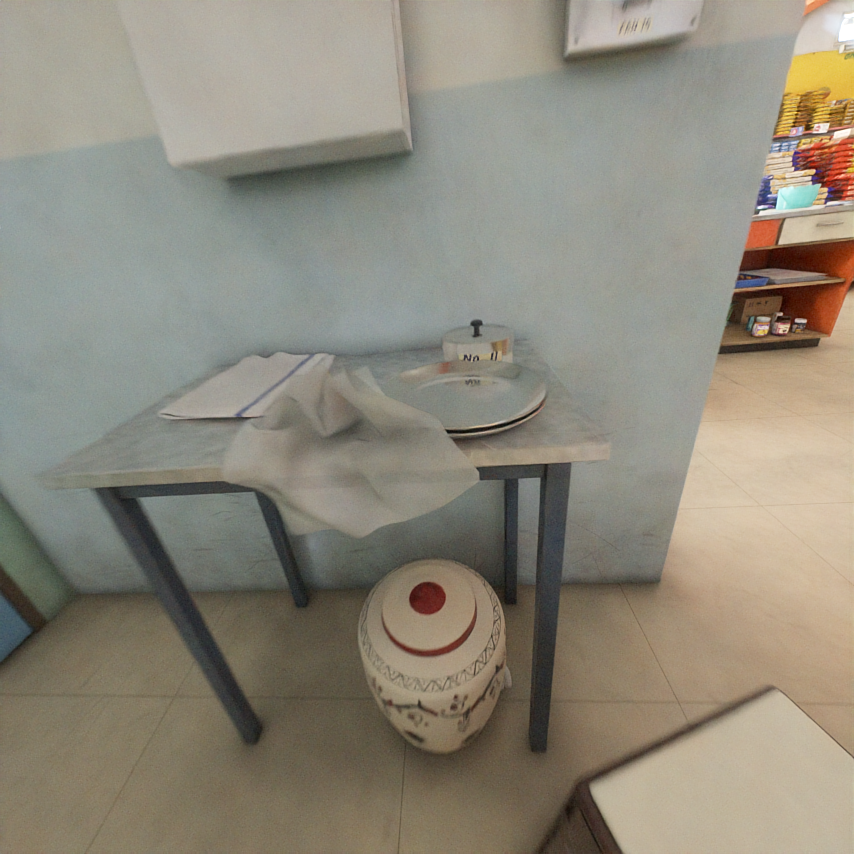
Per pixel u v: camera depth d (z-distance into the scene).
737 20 0.555
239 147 0.536
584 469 0.918
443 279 0.743
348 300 0.773
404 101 0.537
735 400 1.957
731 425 1.750
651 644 0.920
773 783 0.366
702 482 1.422
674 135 0.620
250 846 0.683
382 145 0.583
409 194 0.682
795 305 2.626
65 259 0.773
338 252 0.733
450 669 0.626
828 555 1.086
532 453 0.416
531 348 0.725
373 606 0.747
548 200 0.672
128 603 1.206
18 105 0.660
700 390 0.810
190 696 0.928
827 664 0.841
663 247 0.693
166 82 0.508
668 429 0.856
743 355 2.484
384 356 0.784
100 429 0.957
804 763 0.376
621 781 0.379
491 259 0.721
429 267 0.735
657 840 0.341
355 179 0.677
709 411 1.886
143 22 0.482
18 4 0.599
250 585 1.188
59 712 0.928
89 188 0.711
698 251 0.693
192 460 0.470
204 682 0.955
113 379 0.891
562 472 0.460
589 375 0.811
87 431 0.963
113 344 0.851
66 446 0.989
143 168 0.691
